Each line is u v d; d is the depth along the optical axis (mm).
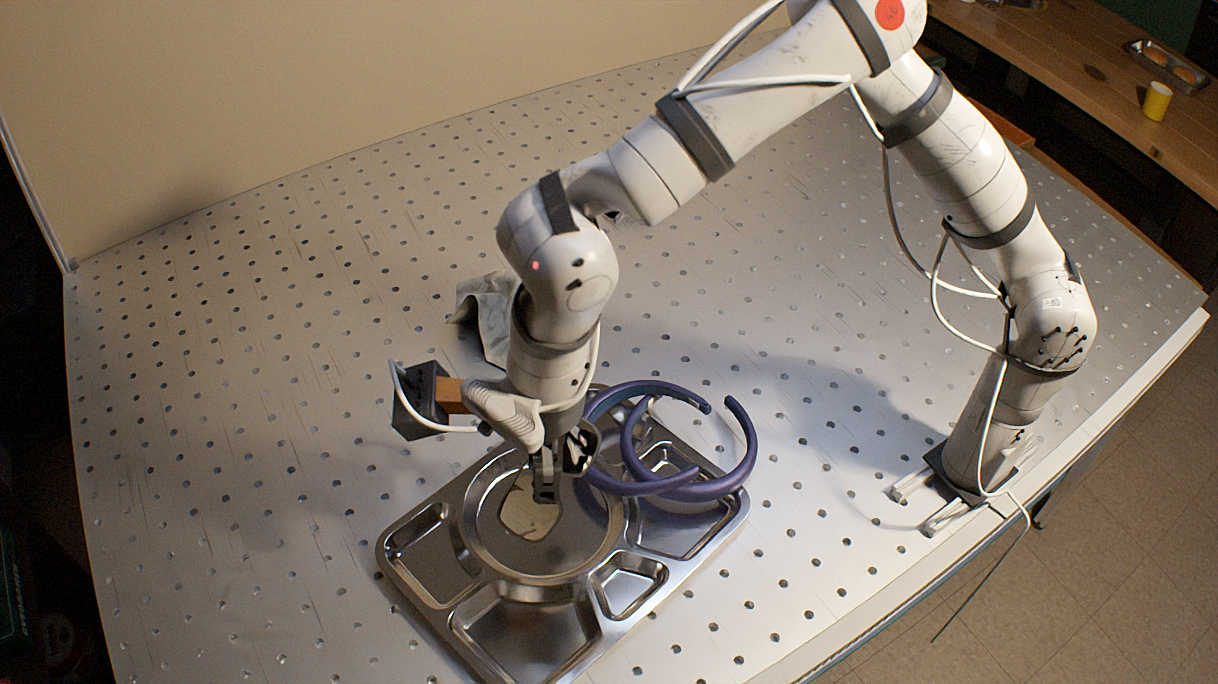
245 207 1416
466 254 1318
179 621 840
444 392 742
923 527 953
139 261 1310
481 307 1132
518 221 600
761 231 1367
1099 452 1622
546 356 664
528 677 826
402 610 879
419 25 1440
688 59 1810
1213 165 1826
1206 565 1752
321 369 1138
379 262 1303
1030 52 2210
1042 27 2375
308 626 854
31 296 1765
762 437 1064
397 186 1452
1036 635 1673
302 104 1408
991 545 1865
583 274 576
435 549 938
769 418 1087
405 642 850
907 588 902
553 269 575
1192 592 1699
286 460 1022
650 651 852
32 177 1151
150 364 1135
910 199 1445
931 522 942
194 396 1096
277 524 951
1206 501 1903
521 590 888
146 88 1200
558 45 1644
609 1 1637
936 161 667
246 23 1241
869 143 1577
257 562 910
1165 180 2236
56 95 1096
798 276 1293
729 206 1414
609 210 643
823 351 1174
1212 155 1866
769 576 918
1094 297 1266
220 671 800
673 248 1332
